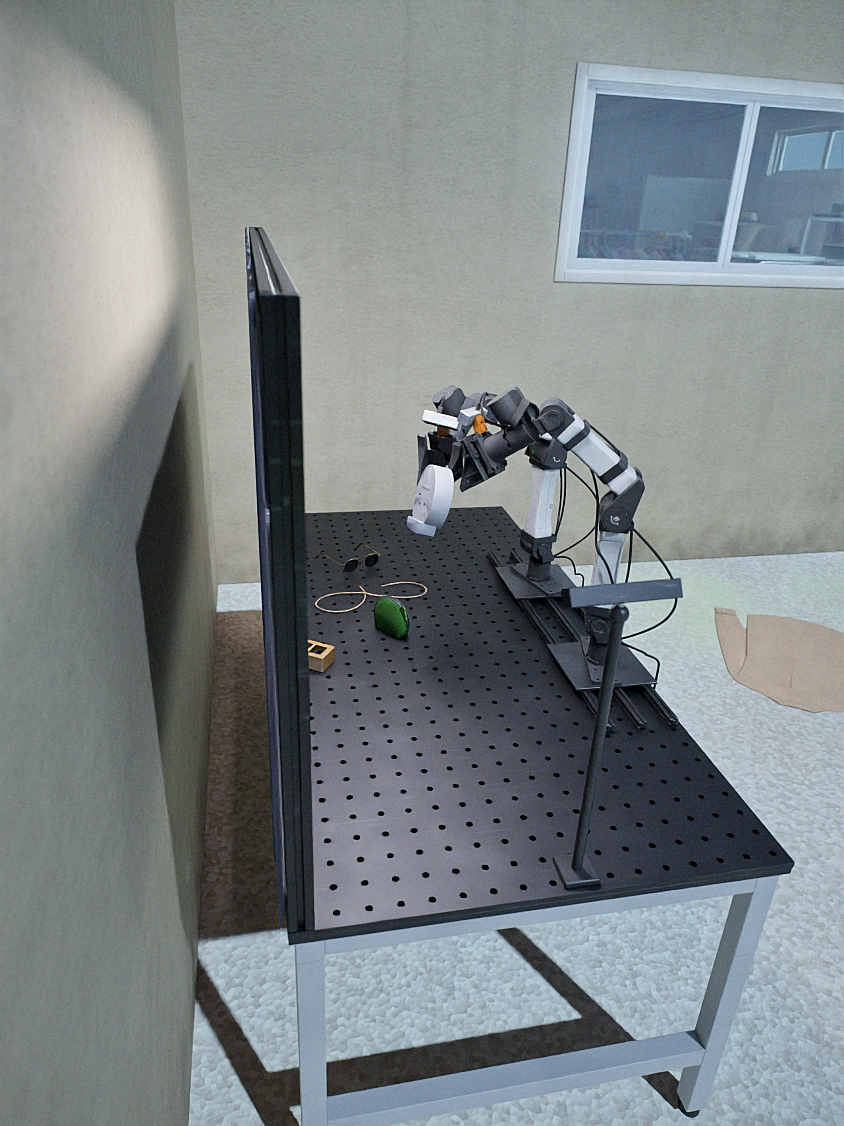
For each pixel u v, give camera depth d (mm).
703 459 4022
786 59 3285
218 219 3107
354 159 3115
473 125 3150
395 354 3475
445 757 1545
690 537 4210
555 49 3095
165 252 2024
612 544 1687
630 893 1281
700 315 3688
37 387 741
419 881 1262
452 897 1236
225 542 3686
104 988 894
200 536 2747
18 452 671
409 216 3246
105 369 1096
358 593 2160
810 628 3604
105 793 953
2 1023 563
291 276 3251
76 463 888
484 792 1458
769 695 3088
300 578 921
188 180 3029
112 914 958
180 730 1807
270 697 1003
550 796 1456
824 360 3922
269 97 2968
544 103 3169
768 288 3700
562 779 1500
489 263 3391
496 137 3186
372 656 1874
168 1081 1346
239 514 3641
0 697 594
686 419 3905
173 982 1472
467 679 1801
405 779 1482
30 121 765
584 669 1811
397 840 1340
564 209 3353
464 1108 1461
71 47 977
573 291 3517
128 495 1239
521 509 3931
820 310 3803
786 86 3324
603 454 1614
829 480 4237
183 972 1632
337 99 3016
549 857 1320
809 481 4214
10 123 697
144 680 1306
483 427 1686
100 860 907
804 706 3023
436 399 1854
